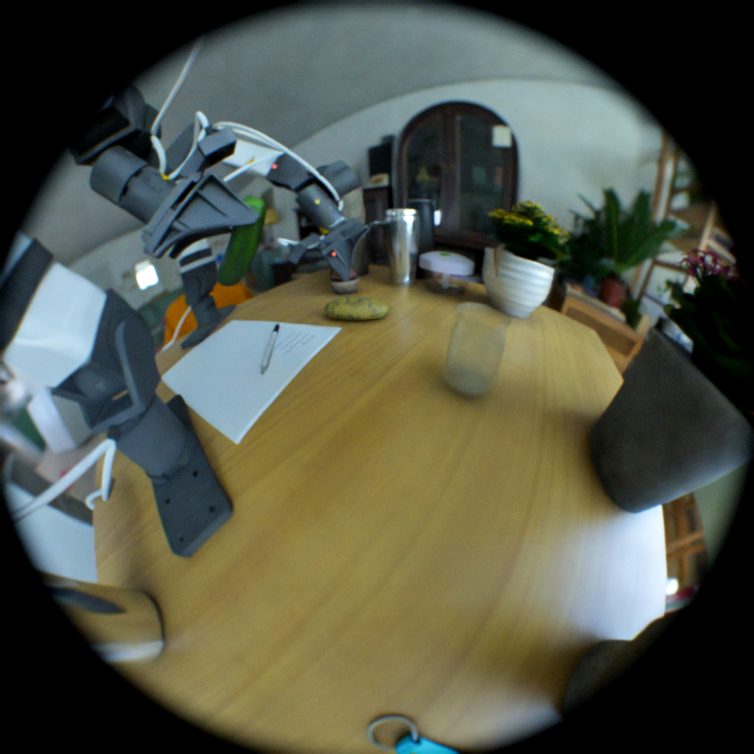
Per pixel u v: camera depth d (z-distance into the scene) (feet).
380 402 0.605
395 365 0.732
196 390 0.680
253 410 0.593
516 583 0.208
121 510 0.241
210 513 0.308
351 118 3.158
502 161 1.971
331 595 0.238
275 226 8.833
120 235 3.972
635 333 1.652
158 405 0.339
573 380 0.626
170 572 0.185
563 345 0.842
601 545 0.184
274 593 0.226
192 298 0.968
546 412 0.524
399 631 0.180
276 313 1.211
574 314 2.561
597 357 0.759
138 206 0.196
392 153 3.158
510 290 0.936
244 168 0.486
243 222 0.478
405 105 2.290
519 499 0.348
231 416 0.574
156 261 6.541
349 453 0.484
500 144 1.683
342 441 0.511
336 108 2.613
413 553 0.302
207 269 0.976
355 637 0.172
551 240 0.673
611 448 0.288
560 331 0.975
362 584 0.258
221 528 0.312
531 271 0.792
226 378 0.726
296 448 0.495
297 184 0.741
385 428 0.536
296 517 0.361
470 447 0.473
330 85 1.520
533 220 0.698
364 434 0.525
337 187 0.834
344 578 0.267
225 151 0.290
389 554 0.304
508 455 0.440
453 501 0.377
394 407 0.589
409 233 1.185
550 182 2.117
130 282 6.187
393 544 0.320
